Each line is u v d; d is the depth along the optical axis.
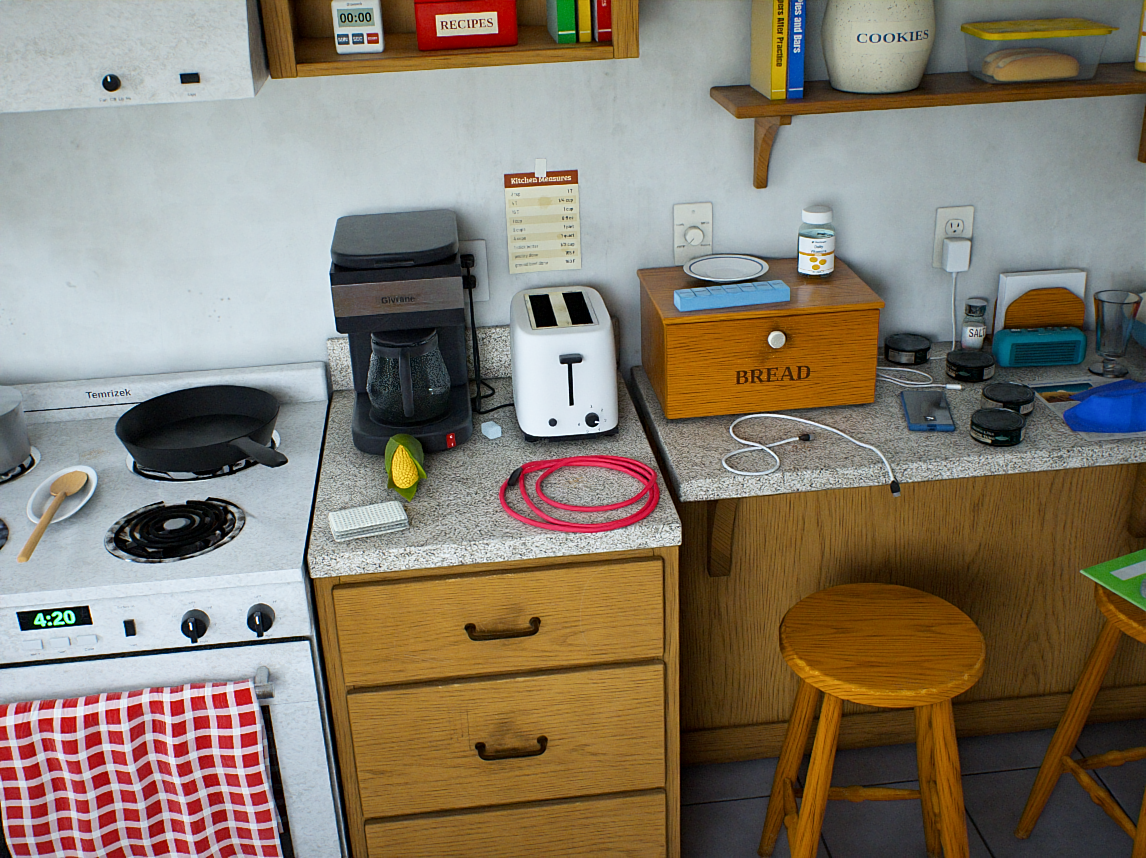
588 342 2.031
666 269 2.315
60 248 2.209
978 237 2.384
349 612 1.853
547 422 2.074
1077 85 2.083
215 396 2.235
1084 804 2.597
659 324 2.151
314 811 1.935
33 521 1.883
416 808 2.011
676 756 2.050
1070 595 2.691
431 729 1.952
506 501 1.926
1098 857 2.462
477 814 2.032
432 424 2.093
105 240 2.212
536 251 2.302
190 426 2.192
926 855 2.485
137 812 1.815
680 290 2.125
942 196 2.343
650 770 2.030
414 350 2.047
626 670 1.947
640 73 2.194
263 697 1.771
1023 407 2.113
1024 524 2.605
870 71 2.059
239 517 1.910
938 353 2.402
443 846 2.048
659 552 1.891
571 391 2.054
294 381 2.295
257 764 1.803
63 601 1.750
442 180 2.232
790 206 2.320
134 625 1.780
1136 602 2.133
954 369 2.273
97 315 2.264
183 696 1.756
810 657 2.035
